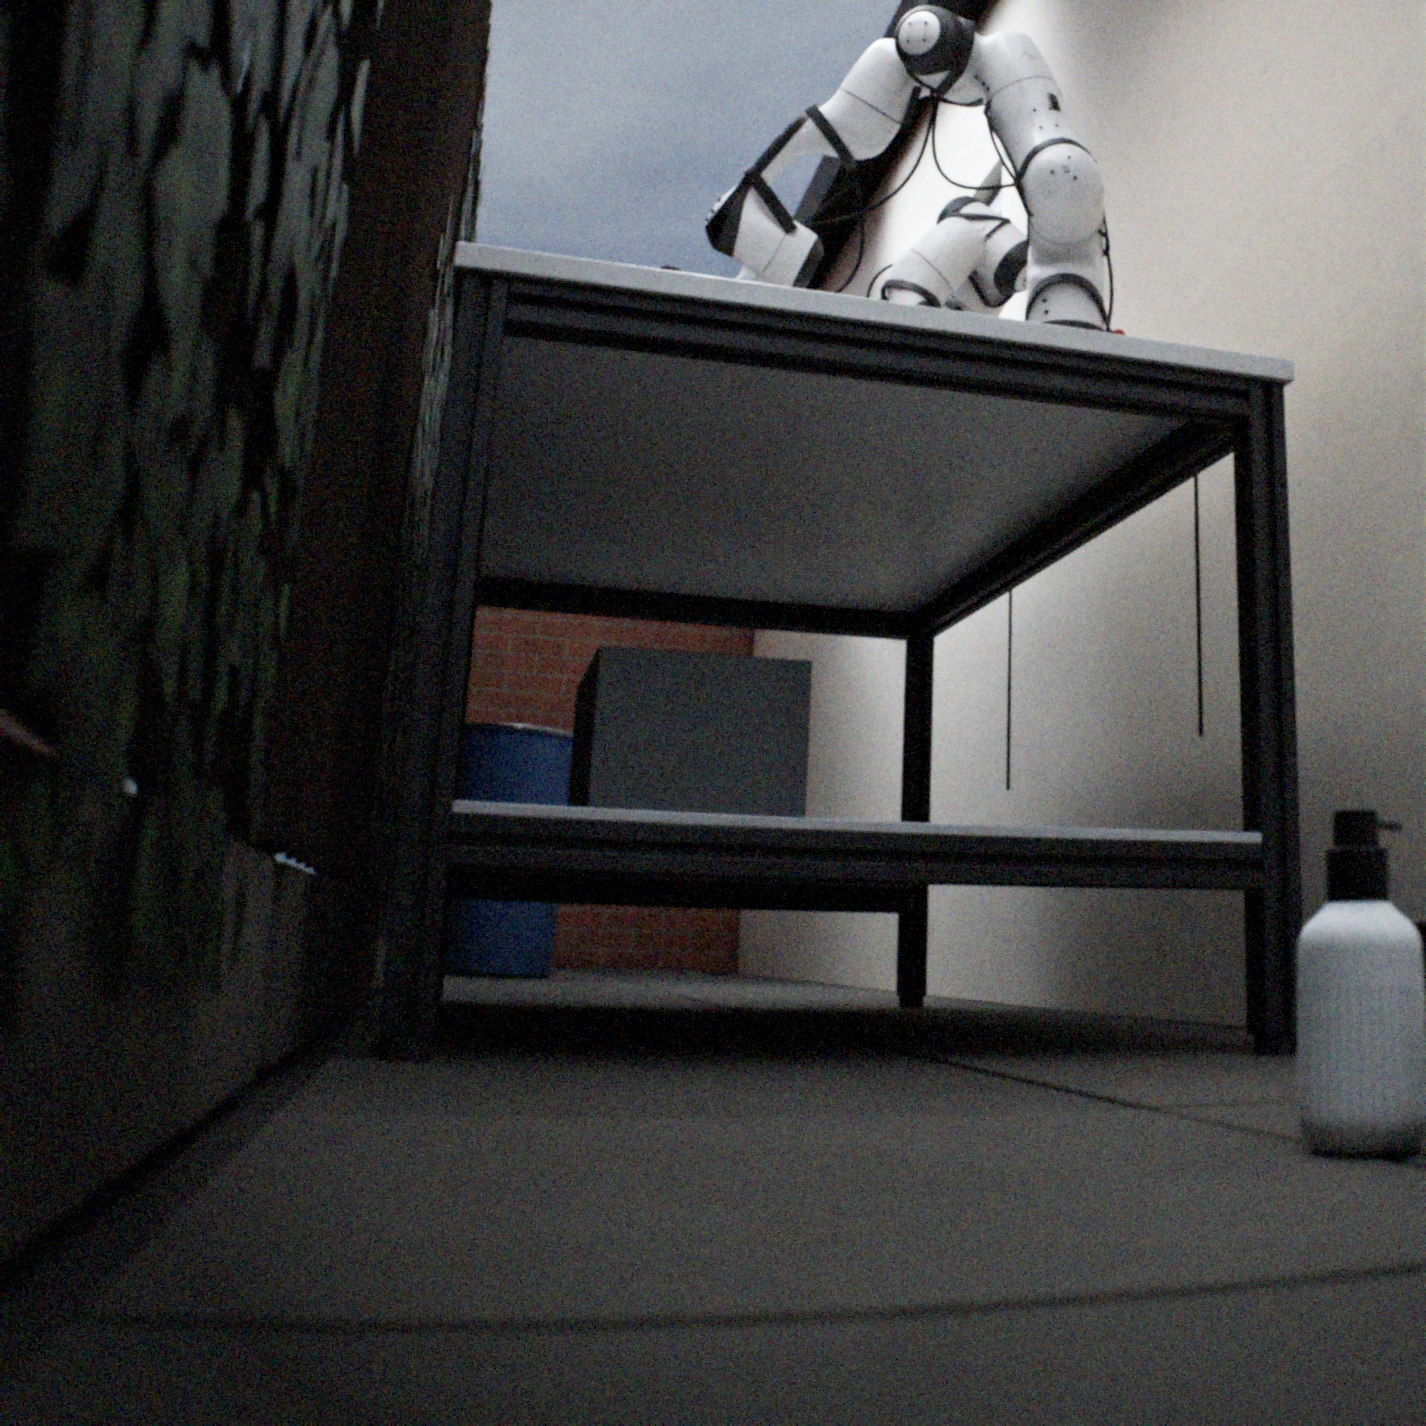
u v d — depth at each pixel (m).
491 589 2.933
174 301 0.523
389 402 1.713
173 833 0.619
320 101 0.817
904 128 4.873
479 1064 1.380
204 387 0.607
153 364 0.509
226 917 0.910
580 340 1.647
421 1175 0.715
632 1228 0.610
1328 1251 0.580
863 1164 0.819
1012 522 2.529
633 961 6.020
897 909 3.026
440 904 1.414
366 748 1.871
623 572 2.879
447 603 1.503
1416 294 2.050
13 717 0.446
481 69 2.882
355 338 1.246
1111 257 3.117
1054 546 2.481
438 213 2.187
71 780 0.442
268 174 0.779
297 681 1.071
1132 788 2.732
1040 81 2.309
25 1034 0.469
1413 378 2.036
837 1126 0.993
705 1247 0.577
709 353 1.690
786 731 2.007
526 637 6.223
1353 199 2.234
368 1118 0.925
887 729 4.341
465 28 2.174
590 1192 0.695
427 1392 0.367
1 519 0.394
